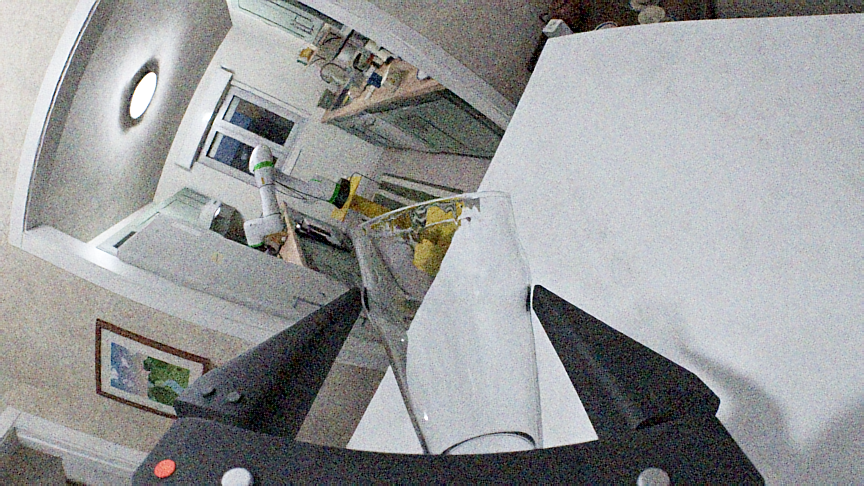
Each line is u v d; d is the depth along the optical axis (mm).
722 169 316
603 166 497
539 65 722
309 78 3484
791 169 225
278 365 83
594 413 75
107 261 695
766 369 204
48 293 558
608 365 77
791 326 194
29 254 502
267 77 3251
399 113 2036
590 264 466
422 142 2617
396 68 1620
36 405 503
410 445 630
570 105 600
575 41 636
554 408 422
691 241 338
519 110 732
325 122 3745
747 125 286
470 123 1639
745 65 288
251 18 2504
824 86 182
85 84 893
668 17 599
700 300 306
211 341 890
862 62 135
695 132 361
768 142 256
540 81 701
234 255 1325
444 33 953
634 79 477
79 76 519
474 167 2417
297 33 1859
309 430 1156
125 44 1072
